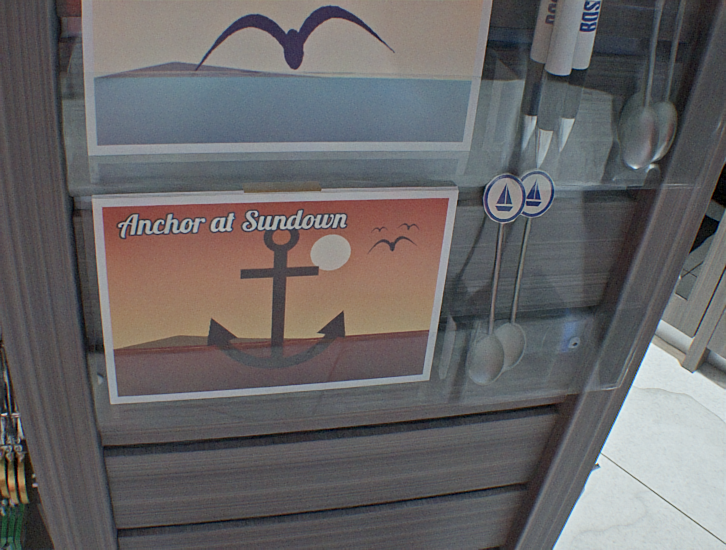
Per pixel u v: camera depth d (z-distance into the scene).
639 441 1.627
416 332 0.359
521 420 0.453
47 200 0.287
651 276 0.390
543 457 0.479
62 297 0.314
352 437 0.425
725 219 1.658
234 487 0.428
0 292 0.305
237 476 0.423
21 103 0.263
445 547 0.518
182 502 0.426
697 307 1.779
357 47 0.284
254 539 0.462
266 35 0.273
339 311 0.343
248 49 0.274
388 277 0.341
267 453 0.417
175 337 0.329
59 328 0.322
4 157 0.273
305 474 0.435
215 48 0.271
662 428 1.668
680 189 0.360
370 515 0.474
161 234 0.306
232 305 0.329
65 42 0.266
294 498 0.446
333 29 0.278
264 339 0.341
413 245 0.337
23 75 0.257
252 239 0.317
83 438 0.363
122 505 0.416
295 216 0.317
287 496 0.443
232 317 0.331
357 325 0.349
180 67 0.271
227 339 0.336
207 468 0.413
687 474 1.553
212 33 0.268
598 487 1.506
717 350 1.768
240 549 0.465
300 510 0.454
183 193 0.302
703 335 1.787
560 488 0.487
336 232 0.325
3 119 0.264
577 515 1.440
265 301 0.332
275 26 0.272
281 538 0.467
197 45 0.269
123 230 0.301
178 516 0.432
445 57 0.294
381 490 0.461
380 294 0.345
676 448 1.617
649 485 1.519
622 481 1.524
